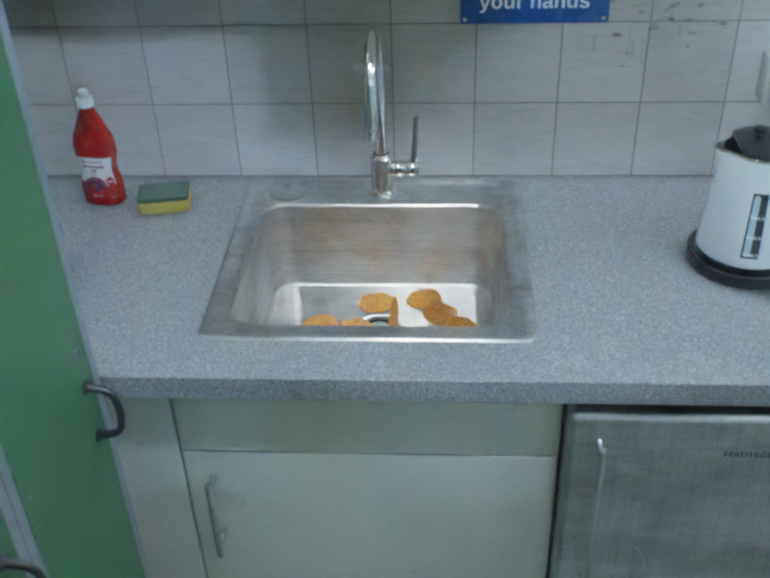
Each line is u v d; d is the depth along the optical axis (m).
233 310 1.550
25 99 1.131
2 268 1.075
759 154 1.448
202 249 1.686
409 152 1.855
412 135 1.758
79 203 1.834
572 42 1.714
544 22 1.691
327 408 1.472
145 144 1.875
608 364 1.396
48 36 1.759
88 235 1.736
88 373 1.337
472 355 1.422
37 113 1.849
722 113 1.775
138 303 1.556
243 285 1.624
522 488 1.549
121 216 1.789
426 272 1.861
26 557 1.142
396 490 1.566
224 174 1.904
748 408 1.405
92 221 1.776
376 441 1.506
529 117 1.800
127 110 1.835
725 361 1.394
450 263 1.848
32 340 1.154
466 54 1.737
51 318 1.210
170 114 1.835
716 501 1.486
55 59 1.784
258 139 1.856
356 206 1.796
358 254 1.848
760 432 1.400
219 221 1.763
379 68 1.680
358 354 1.432
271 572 1.702
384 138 1.759
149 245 1.702
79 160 1.779
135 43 1.758
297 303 1.837
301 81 1.783
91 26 1.744
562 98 1.775
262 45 1.747
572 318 1.490
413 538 1.631
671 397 1.371
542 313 1.503
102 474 1.395
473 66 1.749
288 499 1.592
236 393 1.411
